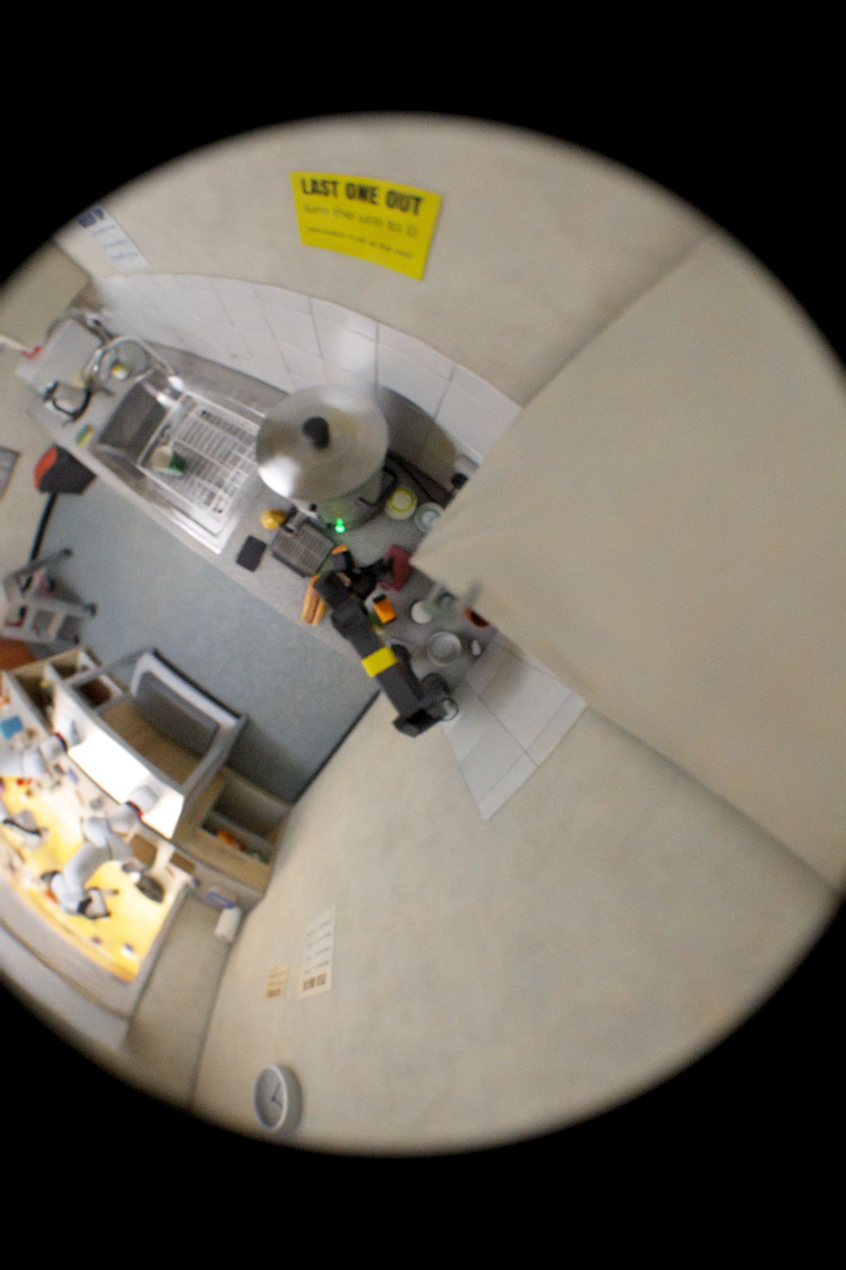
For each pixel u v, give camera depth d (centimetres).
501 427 44.1
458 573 25.1
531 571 12.7
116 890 73.2
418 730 57.4
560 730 48.6
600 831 29.9
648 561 5.7
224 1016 46.5
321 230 14.5
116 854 67.0
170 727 164.4
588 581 9.3
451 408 47.2
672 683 10.2
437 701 57.2
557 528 7.9
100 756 98.2
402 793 85.1
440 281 20.3
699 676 7.5
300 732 196.1
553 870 31.5
